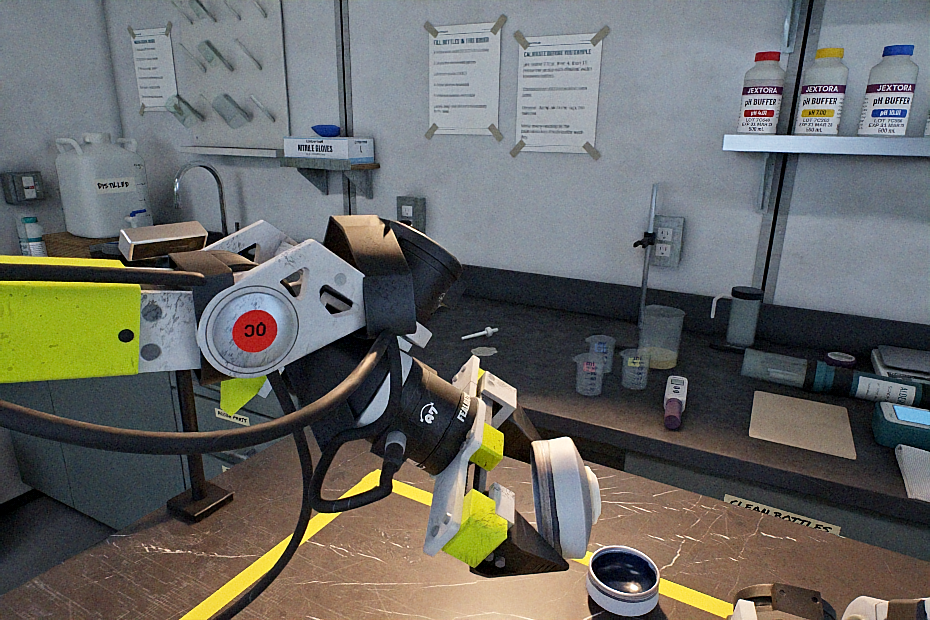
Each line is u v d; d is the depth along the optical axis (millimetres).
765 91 1140
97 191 1834
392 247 324
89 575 666
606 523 769
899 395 1051
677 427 988
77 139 2184
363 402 332
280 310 278
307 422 209
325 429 328
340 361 329
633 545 729
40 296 228
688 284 1468
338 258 291
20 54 1985
